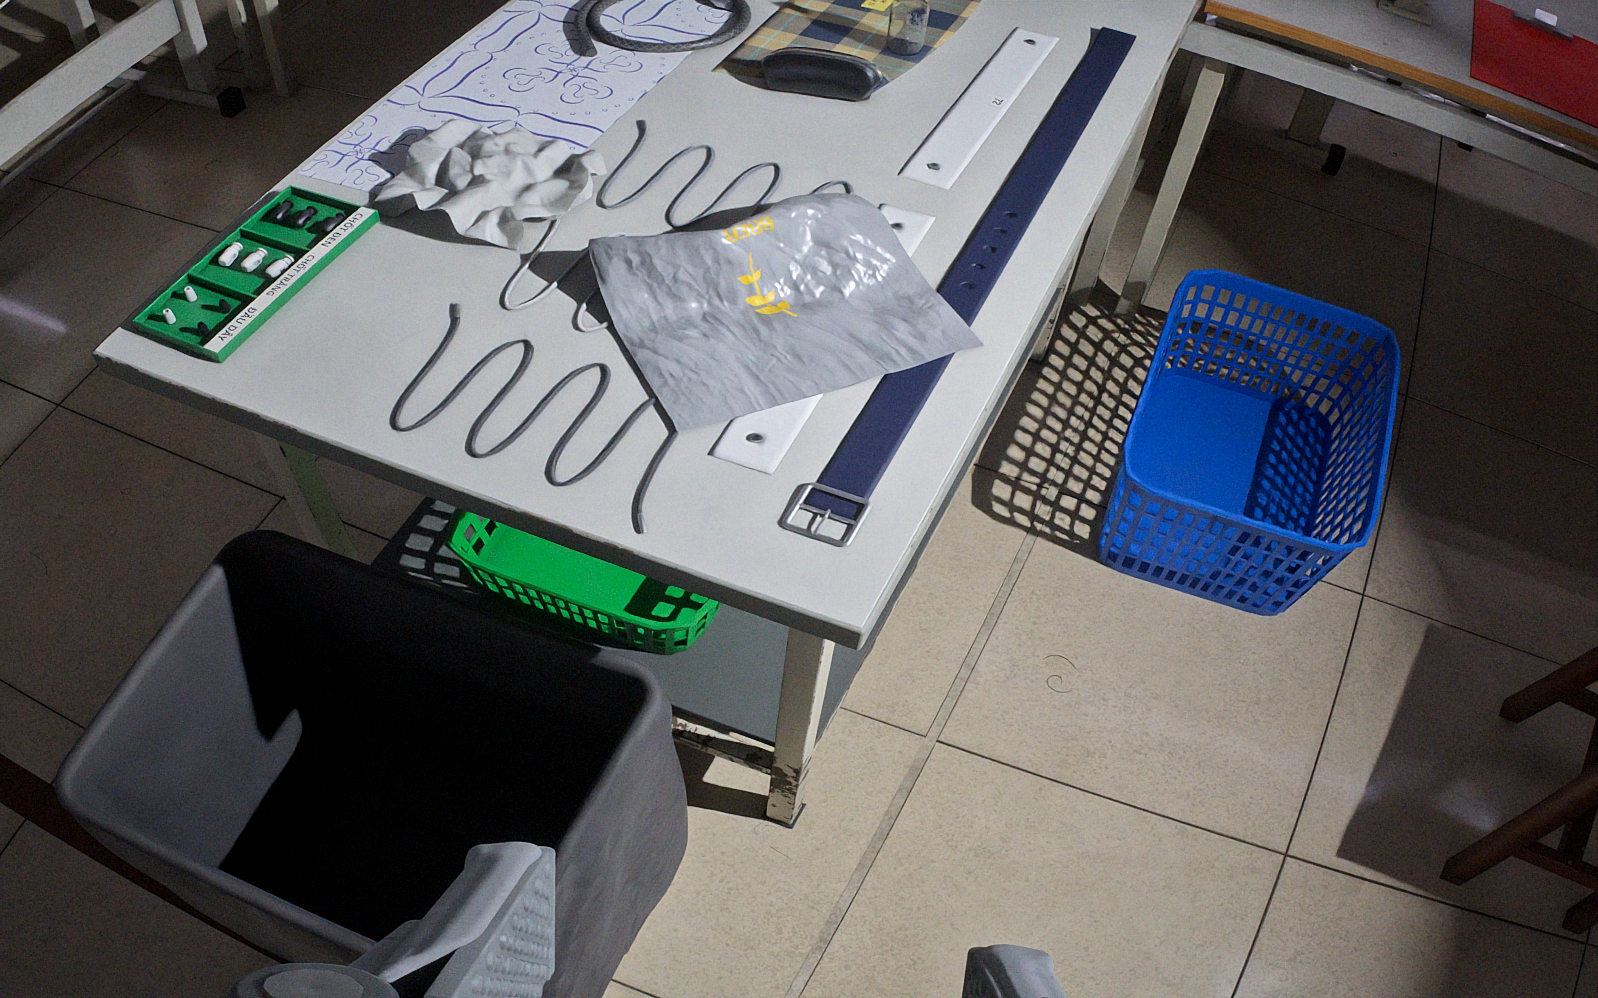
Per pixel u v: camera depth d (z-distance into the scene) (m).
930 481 0.988
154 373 1.028
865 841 1.616
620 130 1.241
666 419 1.015
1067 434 2.041
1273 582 1.756
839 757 1.689
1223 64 1.687
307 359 1.041
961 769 1.683
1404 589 1.883
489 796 1.575
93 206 2.320
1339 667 1.795
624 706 1.187
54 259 2.224
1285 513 1.960
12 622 1.741
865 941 1.532
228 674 1.237
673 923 1.537
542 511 0.957
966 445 1.013
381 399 1.017
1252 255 2.337
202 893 1.029
